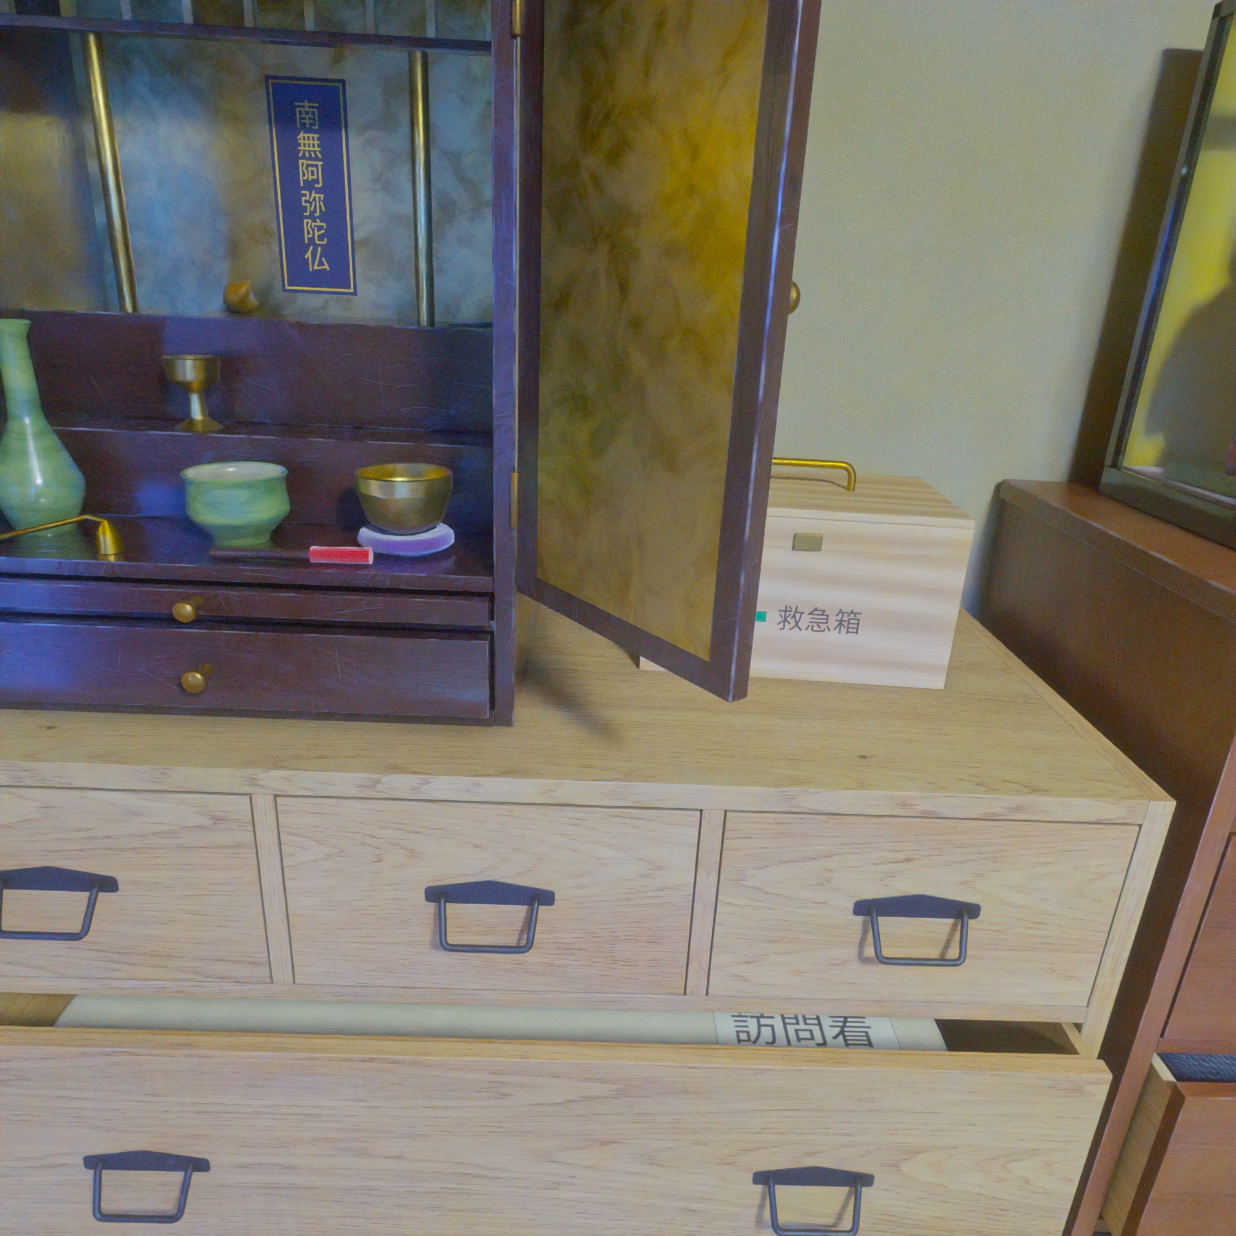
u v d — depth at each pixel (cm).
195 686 67.1
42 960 71.3
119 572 68.2
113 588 66.9
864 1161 73.2
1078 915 70.9
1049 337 99.5
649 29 46.8
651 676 84.4
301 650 68.9
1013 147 92.7
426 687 70.1
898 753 72.4
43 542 71.6
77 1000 91.1
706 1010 73.9
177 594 67.2
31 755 65.8
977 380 101.1
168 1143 71.6
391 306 93.8
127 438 77.4
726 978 72.7
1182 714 71.7
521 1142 72.0
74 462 74.6
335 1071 69.1
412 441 78.5
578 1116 71.1
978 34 89.1
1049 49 89.6
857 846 68.3
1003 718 79.4
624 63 48.8
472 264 92.4
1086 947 72.0
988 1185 74.4
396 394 82.8
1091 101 91.3
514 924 70.6
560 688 80.9
